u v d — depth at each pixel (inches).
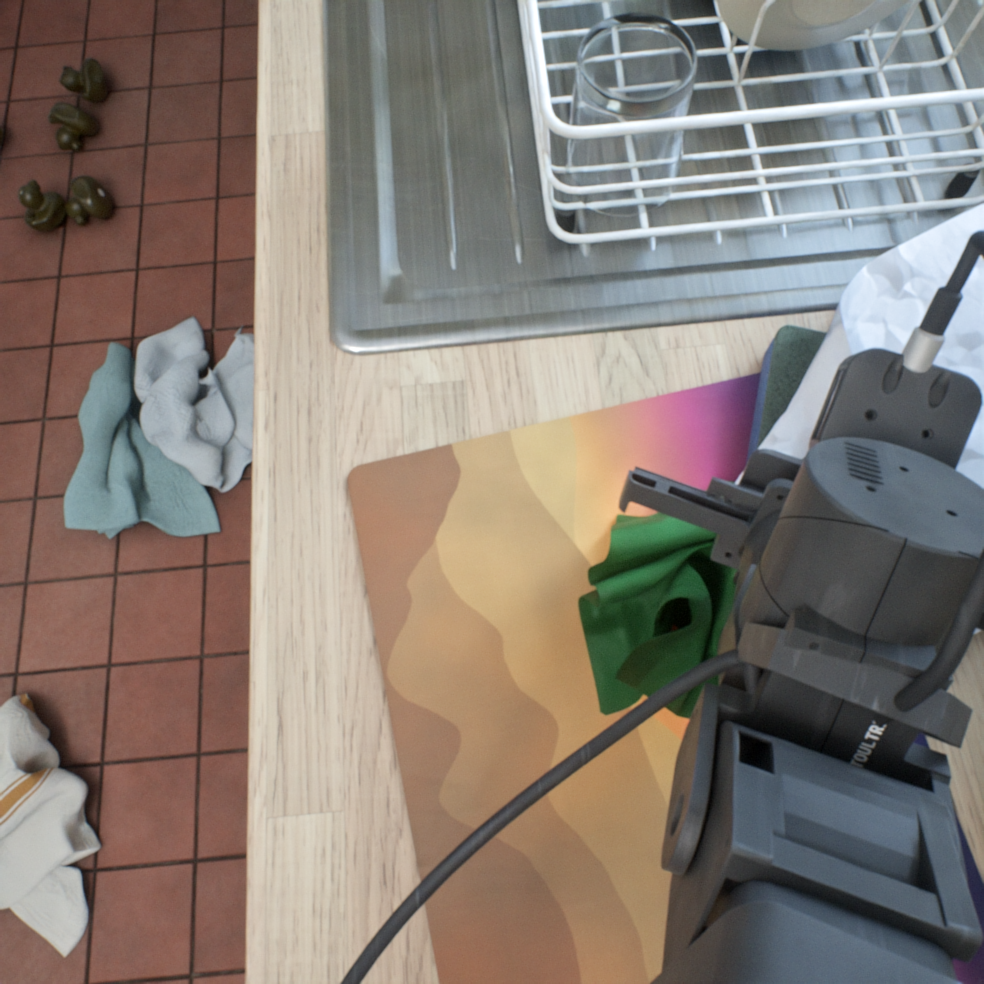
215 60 73.75
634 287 22.50
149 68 73.67
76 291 65.91
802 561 10.21
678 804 10.22
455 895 17.57
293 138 24.74
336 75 25.32
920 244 19.56
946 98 18.40
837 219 23.34
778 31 23.02
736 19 22.71
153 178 69.52
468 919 17.41
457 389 21.73
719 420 21.10
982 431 18.95
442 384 21.79
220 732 53.98
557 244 23.35
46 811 51.16
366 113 24.86
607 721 18.68
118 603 57.13
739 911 7.72
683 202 23.70
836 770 9.45
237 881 50.91
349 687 19.20
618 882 17.56
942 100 18.41
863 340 19.63
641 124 18.38
